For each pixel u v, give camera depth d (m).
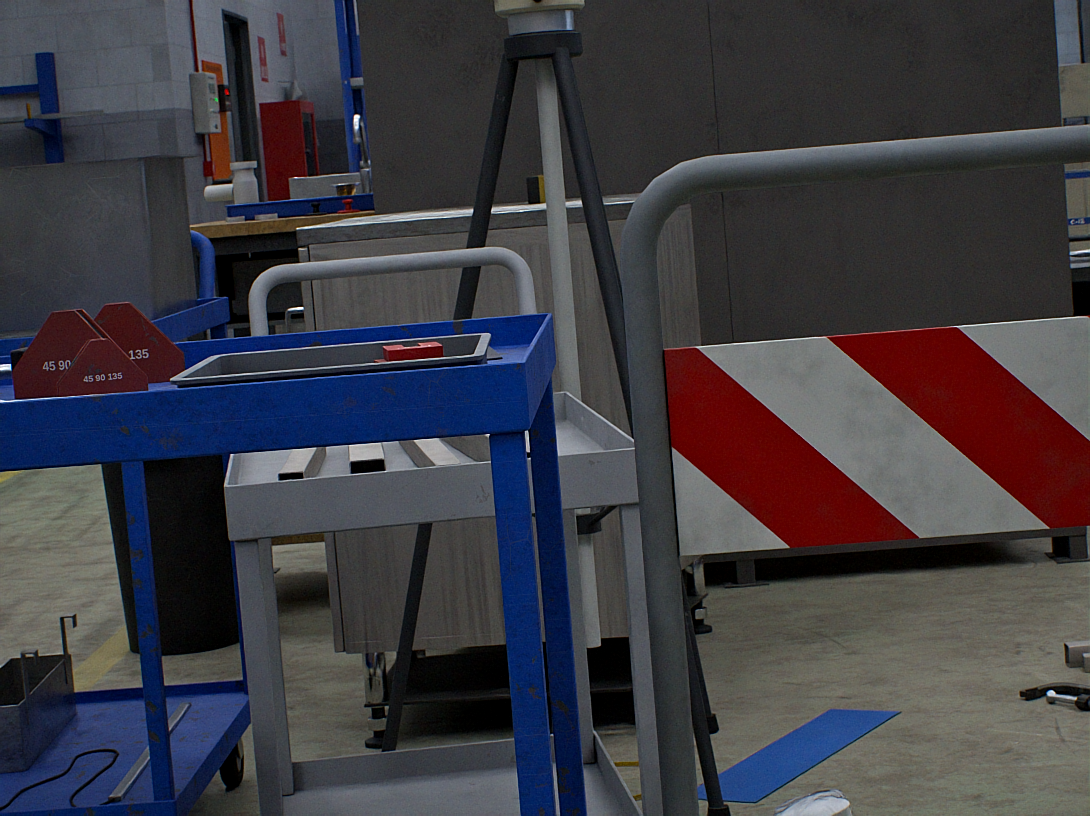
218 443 1.794
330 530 2.662
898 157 1.885
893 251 5.535
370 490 2.662
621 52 5.515
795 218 5.536
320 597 5.949
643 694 2.716
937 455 1.916
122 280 3.673
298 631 5.517
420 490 2.667
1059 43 22.581
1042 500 1.916
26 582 6.577
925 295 5.542
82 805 3.451
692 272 5.061
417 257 3.474
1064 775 3.759
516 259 3.483
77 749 3.810
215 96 14.373
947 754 3.945
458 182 5.557
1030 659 4.600
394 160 5.558
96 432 1.797
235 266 5.872
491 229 4.189
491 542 4.243
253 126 16.417
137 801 3.448
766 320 5.561
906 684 4.476
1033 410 1.910
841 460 1.919
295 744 4.396
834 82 5.503
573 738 2.365
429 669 4.570
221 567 5.374
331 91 18.594
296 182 8.051
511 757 3.463
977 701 4.296
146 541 3.325
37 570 6.780
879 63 5.495
